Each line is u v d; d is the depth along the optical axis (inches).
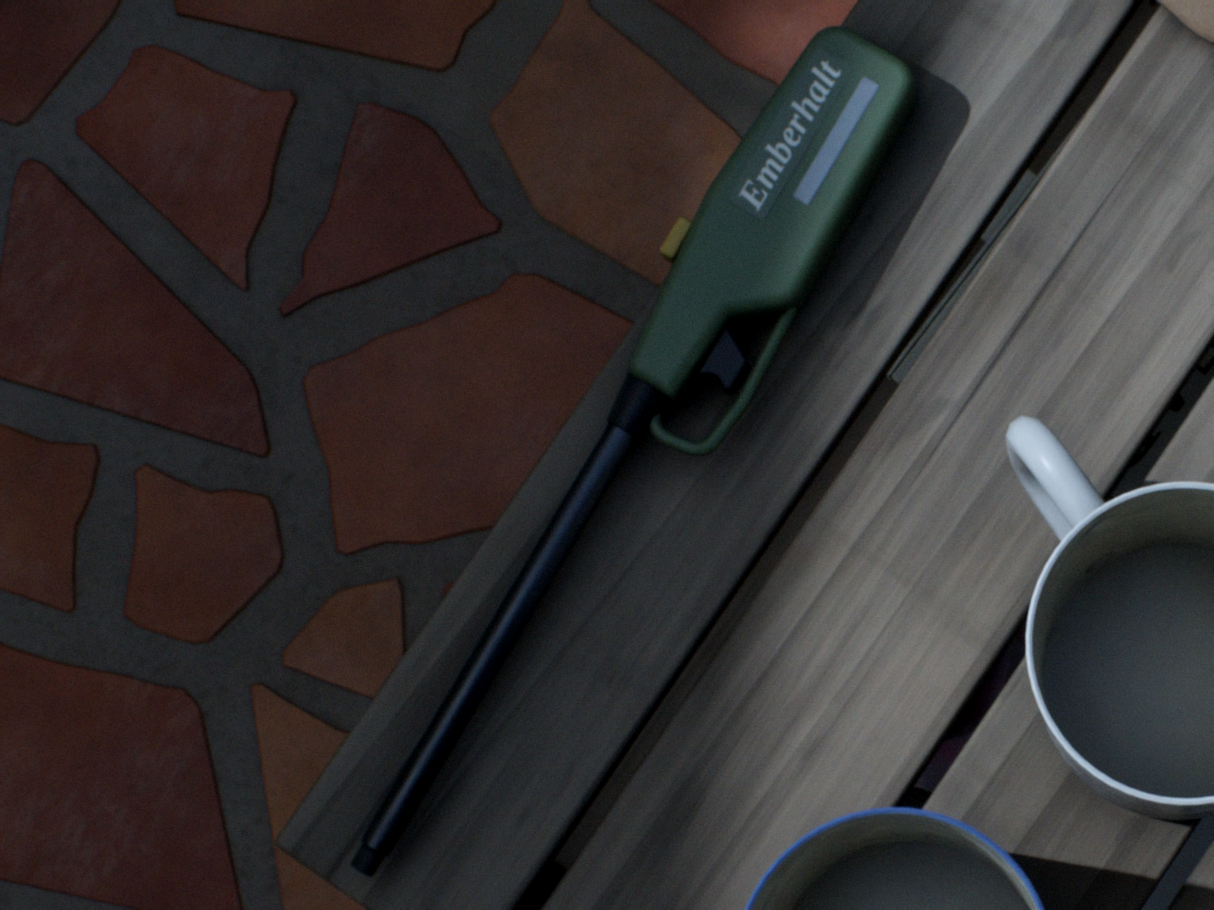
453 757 38.58
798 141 38.47
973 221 39.23
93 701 63.16
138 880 62.82
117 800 62.97
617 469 38.48
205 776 63.02
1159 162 39.31
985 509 38.89
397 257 64.03
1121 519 36.25
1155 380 39.04
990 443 38.96
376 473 63.60
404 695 38.65
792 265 38.33
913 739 38.61
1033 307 39.13
